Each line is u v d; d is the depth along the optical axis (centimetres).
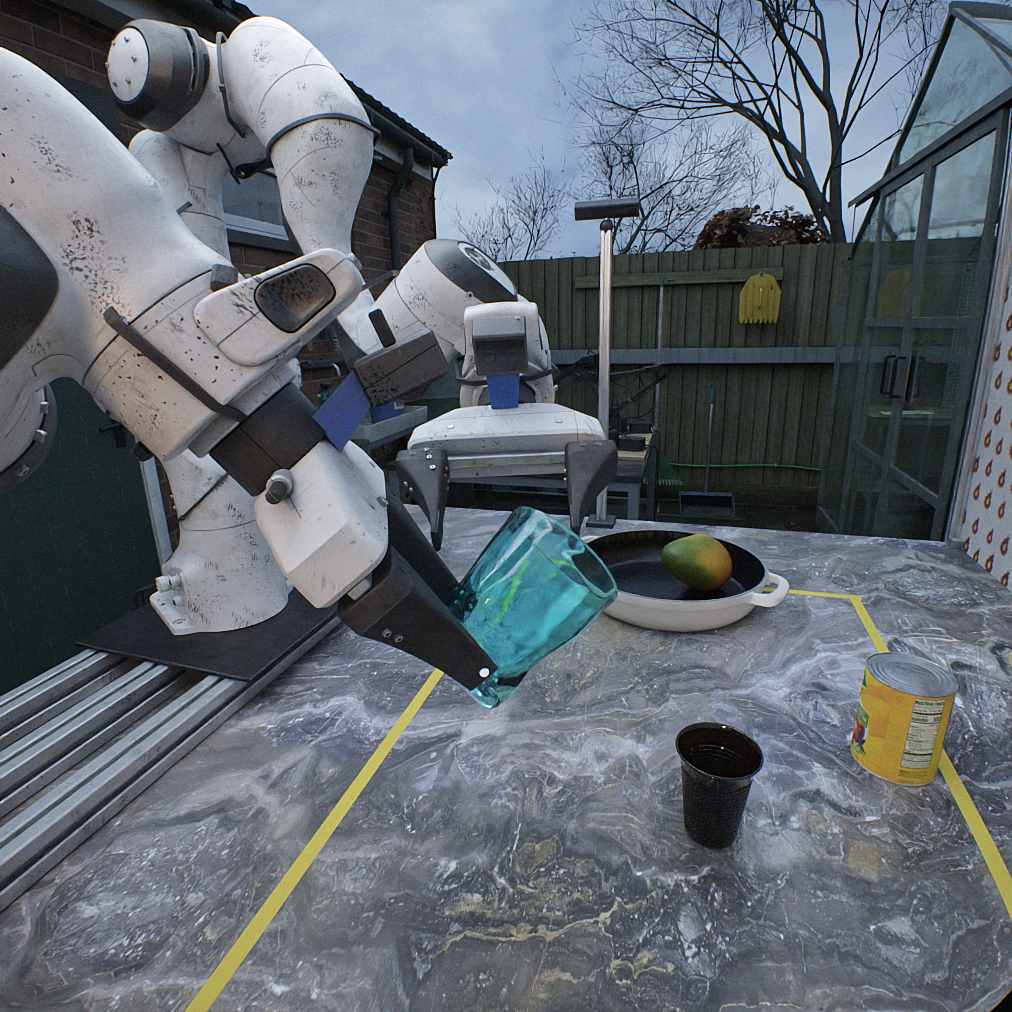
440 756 60.7
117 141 24.3
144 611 84.8
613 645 80.9
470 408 49.5
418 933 42.4
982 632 80.0
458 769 58.8
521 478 251.7
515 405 48.7
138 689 67.4
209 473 74.2
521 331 44.3
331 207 60.4
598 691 70.8
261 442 26.7
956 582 95.5
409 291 54.2
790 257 380.4
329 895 45.6
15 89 21.3
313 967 40.2
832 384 360.8
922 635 80.0
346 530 23.4
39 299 20.9
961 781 54.2
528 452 46.8
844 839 48.8
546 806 53.8
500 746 61.9
